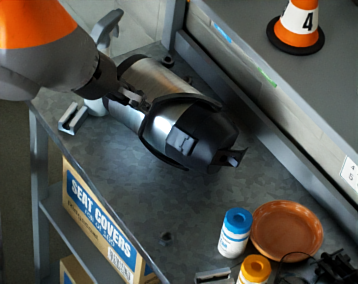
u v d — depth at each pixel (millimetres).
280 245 1828
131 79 1905
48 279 2601
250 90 2050
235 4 1562
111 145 1972
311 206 1921
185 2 2112
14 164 3061
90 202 2149
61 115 2016
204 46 2147
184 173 1942
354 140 1371
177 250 1803
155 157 1964
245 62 2024
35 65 1176
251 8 1560
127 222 1835
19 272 2768
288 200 1925
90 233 2238
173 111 1858
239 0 1571
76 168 1940
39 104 2031
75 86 1276
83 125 2003
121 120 1947
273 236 1842
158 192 1898
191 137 1828
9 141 3128
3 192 2973
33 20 1153
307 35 1480
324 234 1873
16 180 3014
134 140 1990
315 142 1911
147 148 1896
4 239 2845
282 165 1991
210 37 2108
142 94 1349
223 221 1866
